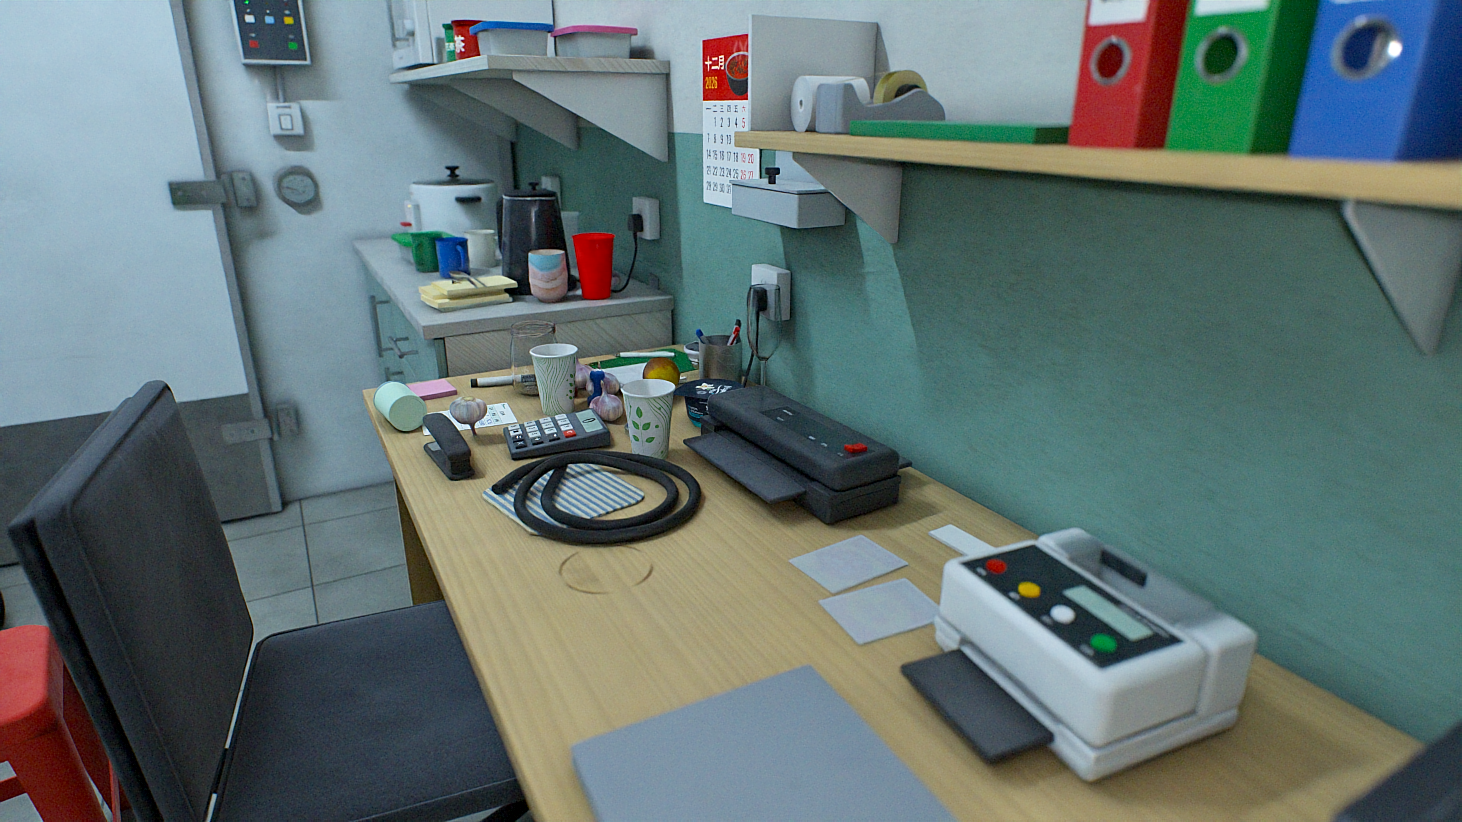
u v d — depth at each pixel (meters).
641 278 2.002
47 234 2.186
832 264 1.312
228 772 1.046
